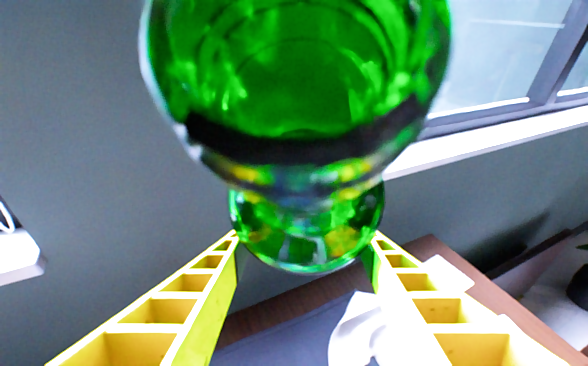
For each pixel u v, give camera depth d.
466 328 0.060
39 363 0.395
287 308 0.447
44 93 0.246
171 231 0.380
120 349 0.062
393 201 0.593
